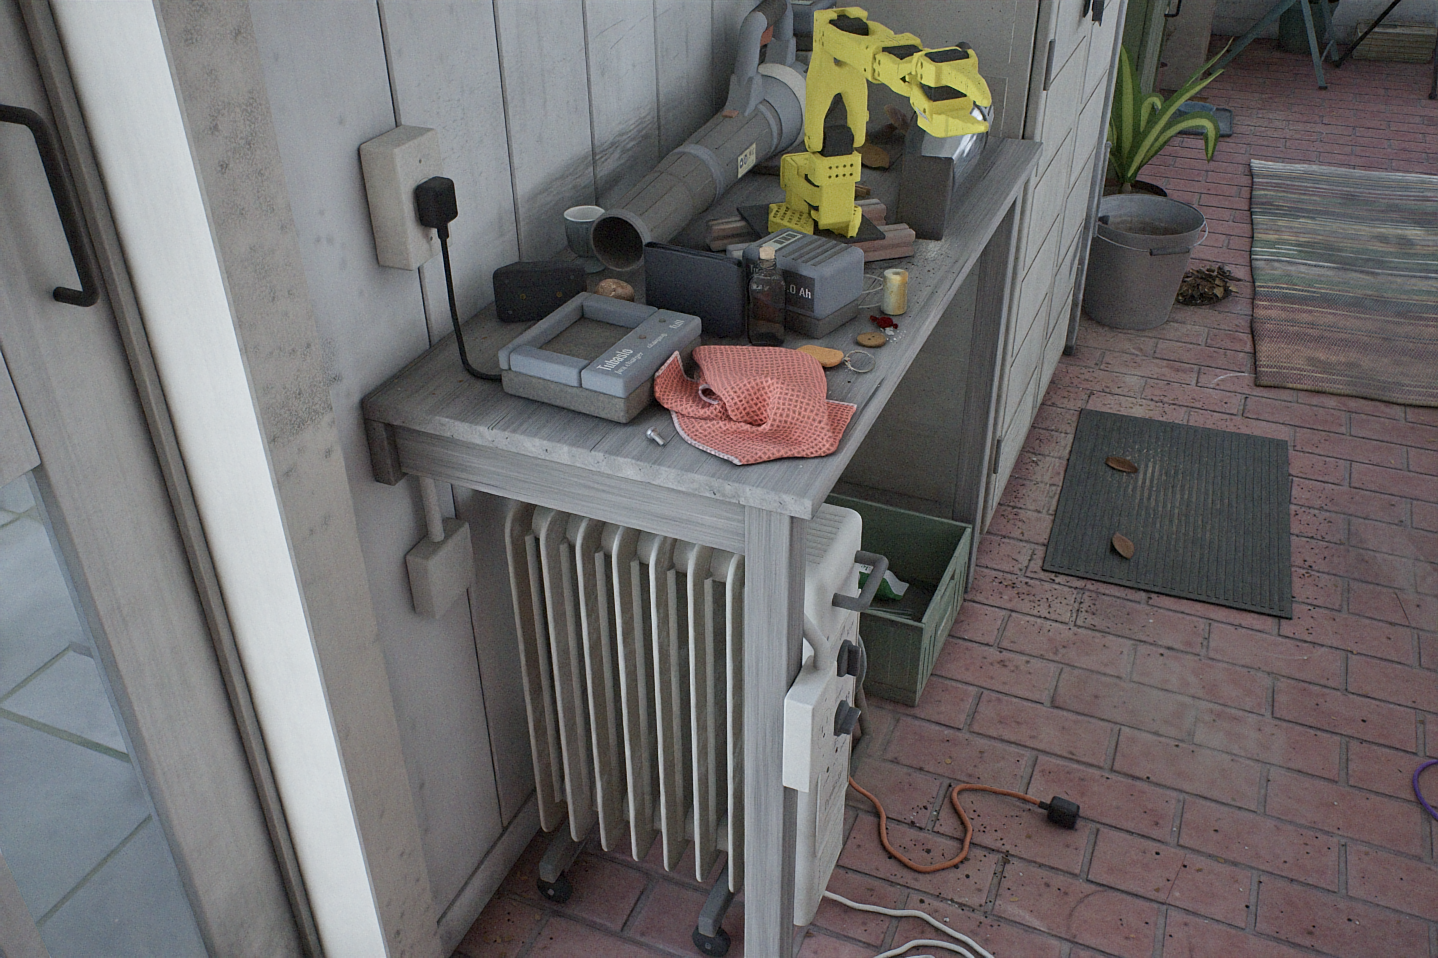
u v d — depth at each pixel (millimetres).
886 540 2194
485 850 1653
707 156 1471
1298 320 3107
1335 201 3781
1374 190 3853
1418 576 2256
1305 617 2163
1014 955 1605
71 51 915
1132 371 2912
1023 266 2005
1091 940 1623
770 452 1092
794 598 1134
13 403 958
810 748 1188
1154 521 2394
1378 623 2148
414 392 1210
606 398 1141
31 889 1705
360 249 1157
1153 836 1764
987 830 1775
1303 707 1978
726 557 1354
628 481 1135
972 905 1669
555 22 1390
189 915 1297
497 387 1217
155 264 995
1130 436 2658
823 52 1284
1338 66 4993
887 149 1798
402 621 1352
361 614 1235
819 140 1333
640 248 1403
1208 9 4600
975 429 2046
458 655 1480
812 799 1424
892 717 1969
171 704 1182
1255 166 4033
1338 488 2494
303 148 1061
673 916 1659
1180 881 1700
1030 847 1749
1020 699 2001
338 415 1178
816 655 1194
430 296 1276
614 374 1132
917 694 1971
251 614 1188
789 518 1073
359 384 1197
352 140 1116
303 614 1156
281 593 1153
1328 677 2036
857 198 1636
